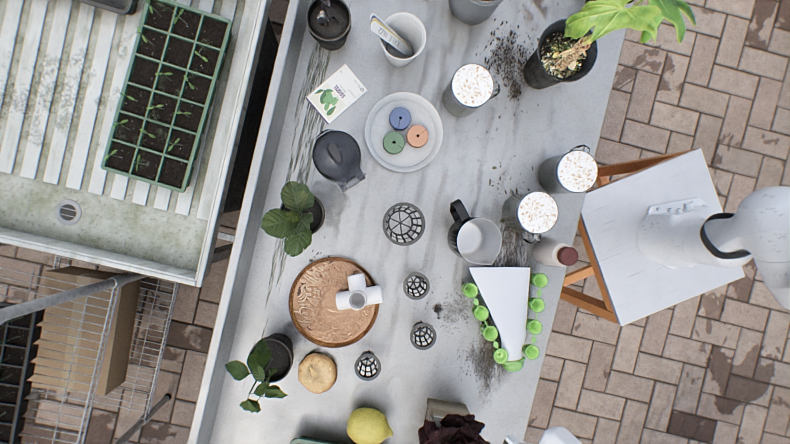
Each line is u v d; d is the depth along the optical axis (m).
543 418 1.802
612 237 1.110
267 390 0.679
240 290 0.843
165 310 1.716
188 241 1.008
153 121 0.935
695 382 1.826
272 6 1.685
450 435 0.773
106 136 0.985
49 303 0.880
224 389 0.887
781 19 1.777
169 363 1.725
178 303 1.716
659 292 1.121
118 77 0.981
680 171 1.110
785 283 0.754
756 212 0.762
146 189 0.994
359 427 0.831
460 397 0.909
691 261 0.984
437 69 0.879
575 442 0.513
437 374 0.905
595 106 0.896
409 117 0.859
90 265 1.696
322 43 0.804
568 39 0.785
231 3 0.985
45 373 1.390
